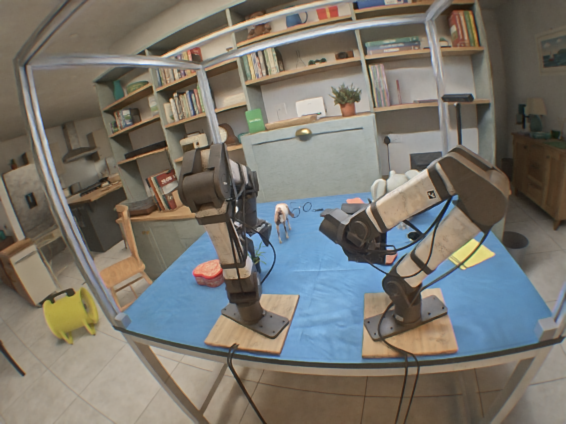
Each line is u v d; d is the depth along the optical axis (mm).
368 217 494
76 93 3157
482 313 496
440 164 342
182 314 755
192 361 1550
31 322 2098
